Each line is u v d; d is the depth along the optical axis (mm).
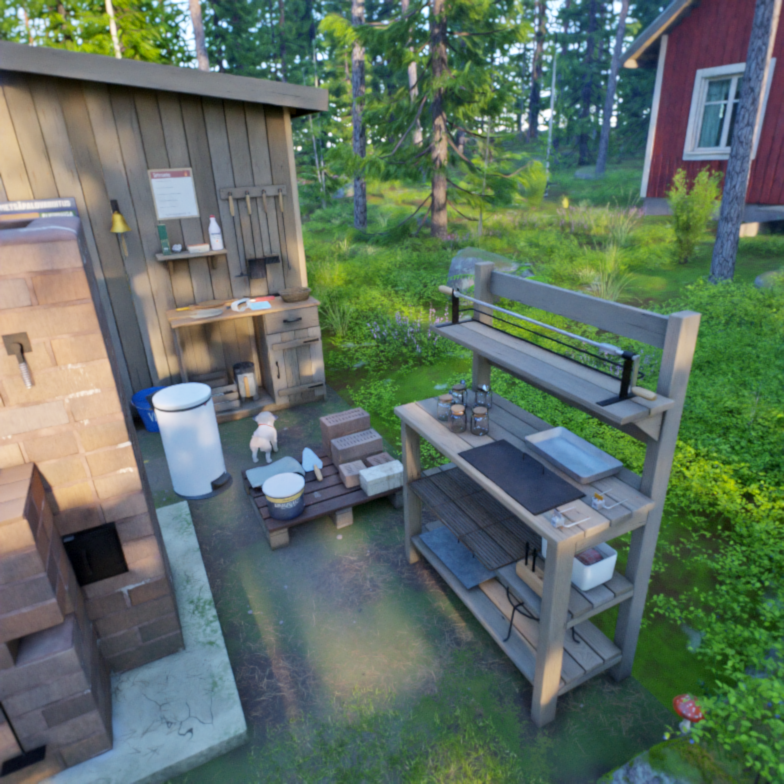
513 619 2037
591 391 1563
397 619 2263
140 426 4017
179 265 3867
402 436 2316
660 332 1538
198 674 1988
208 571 2571
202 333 4071
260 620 2287
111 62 3111
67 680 1588
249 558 2644
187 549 2629
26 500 1436
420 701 1922
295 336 3977
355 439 3119
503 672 2015
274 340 3916
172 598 2031
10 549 1389
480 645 2129
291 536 2784
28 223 1759
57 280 1487
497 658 2072
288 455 3540
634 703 1884
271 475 3045
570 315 1840
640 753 1589
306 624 2257
